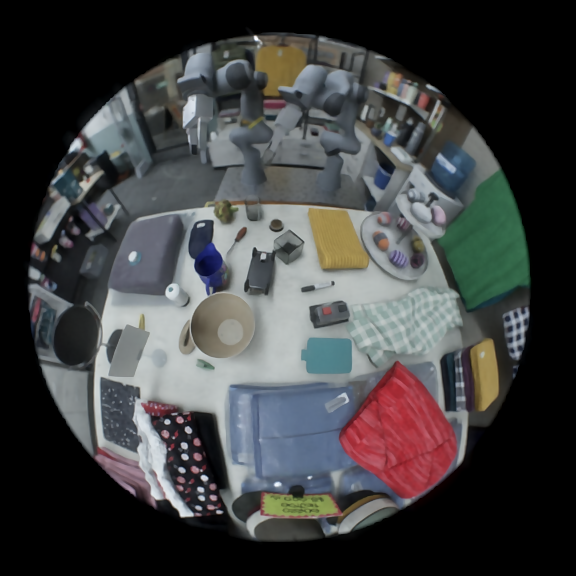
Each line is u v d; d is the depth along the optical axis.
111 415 0.371
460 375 0.397
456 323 0.543
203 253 0.535
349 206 1.036
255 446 0.360
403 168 0.851
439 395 0.460
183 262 0.651
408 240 0.723
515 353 0.278
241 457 0.367
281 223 0.731
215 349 0.486
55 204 0.708
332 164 0.921
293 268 0.659
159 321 0.550
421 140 0.860
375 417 0.354
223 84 0.303
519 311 0.287
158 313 0.561
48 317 0.623
